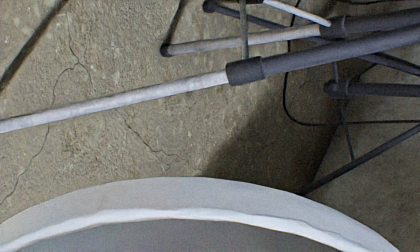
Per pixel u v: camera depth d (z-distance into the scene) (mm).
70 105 1831
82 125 2153
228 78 1747
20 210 2018
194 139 2477
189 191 159
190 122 2461
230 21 2578
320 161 2982
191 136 2466
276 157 2784
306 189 2625
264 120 2727
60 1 2082
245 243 110
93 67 2173
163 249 107
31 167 2037
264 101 2723
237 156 2630
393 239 2728
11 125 1859
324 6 2962
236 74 1742
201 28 2479
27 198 2032
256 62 1735
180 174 2438
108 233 112
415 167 2861
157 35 2343
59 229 117
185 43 2305
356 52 1697
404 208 2782
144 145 2323
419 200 2783
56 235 117
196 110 2478
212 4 2468
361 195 2860
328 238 117
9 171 1989
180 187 160
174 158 2416
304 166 2908
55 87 2083
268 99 2738
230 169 2607
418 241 2697
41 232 118
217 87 2545
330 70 3007
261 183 2729
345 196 2876
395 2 3327
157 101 2354
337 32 1990
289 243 112
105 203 156
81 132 2152
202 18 2481
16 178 2005
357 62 3143
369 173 2901
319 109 2964
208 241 110
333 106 3031
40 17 2038
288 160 2836
